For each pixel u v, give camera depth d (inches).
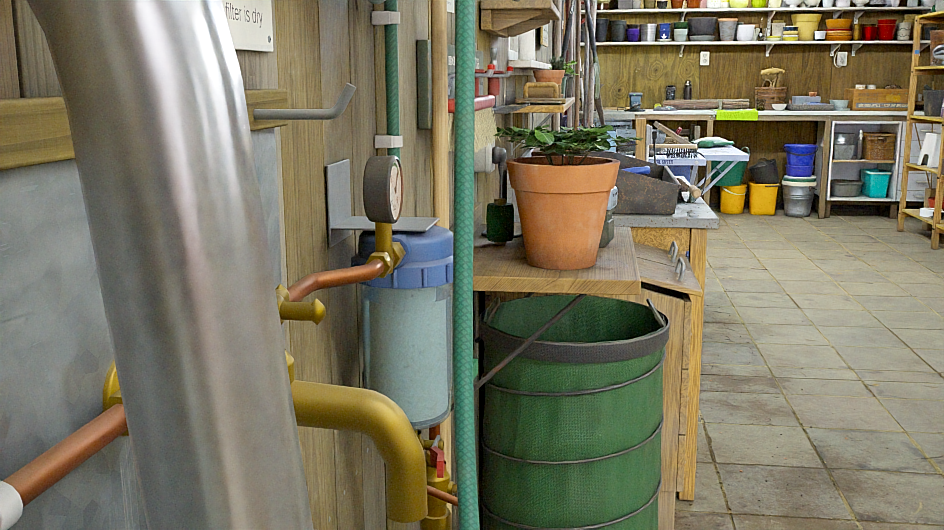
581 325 77.56
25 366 16.38
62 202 17.41
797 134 333.69
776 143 335.36
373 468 45.89
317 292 35.95
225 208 3.16
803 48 327.51
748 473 113.73
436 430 45.74
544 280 59.21
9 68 16.78
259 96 26.48
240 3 26.83
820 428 128.12
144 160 3.01
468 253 29.39
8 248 15.83
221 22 3.22
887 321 183.87
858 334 174.63
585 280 58.84
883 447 121.35
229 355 3.19
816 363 157.12
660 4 319.88
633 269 61.64
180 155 3.03
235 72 3.26
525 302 76.63
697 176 320.33
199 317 3.12
